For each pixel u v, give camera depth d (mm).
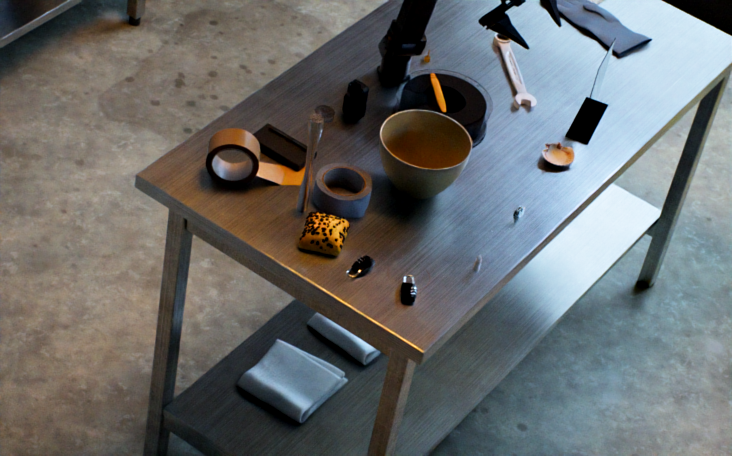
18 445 3988
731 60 4019
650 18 4094
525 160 3636
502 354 4125
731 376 4508
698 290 4731
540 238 3464
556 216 3521
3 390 4100
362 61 3800
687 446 4305
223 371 3950
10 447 3980
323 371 3966
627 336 4557
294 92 3684
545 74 3868
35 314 4293
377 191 3492
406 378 3342
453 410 3971
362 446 3851
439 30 3929
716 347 4579
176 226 3507
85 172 4700
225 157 3497
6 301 4310
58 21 5167
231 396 3899
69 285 4383
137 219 4597
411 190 3440
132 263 4474
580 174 3631
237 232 3342
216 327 4355
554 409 4327
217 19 5295
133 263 4475
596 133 3741
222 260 4533
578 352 4486
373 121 3654
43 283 4374
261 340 4038
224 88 5056
